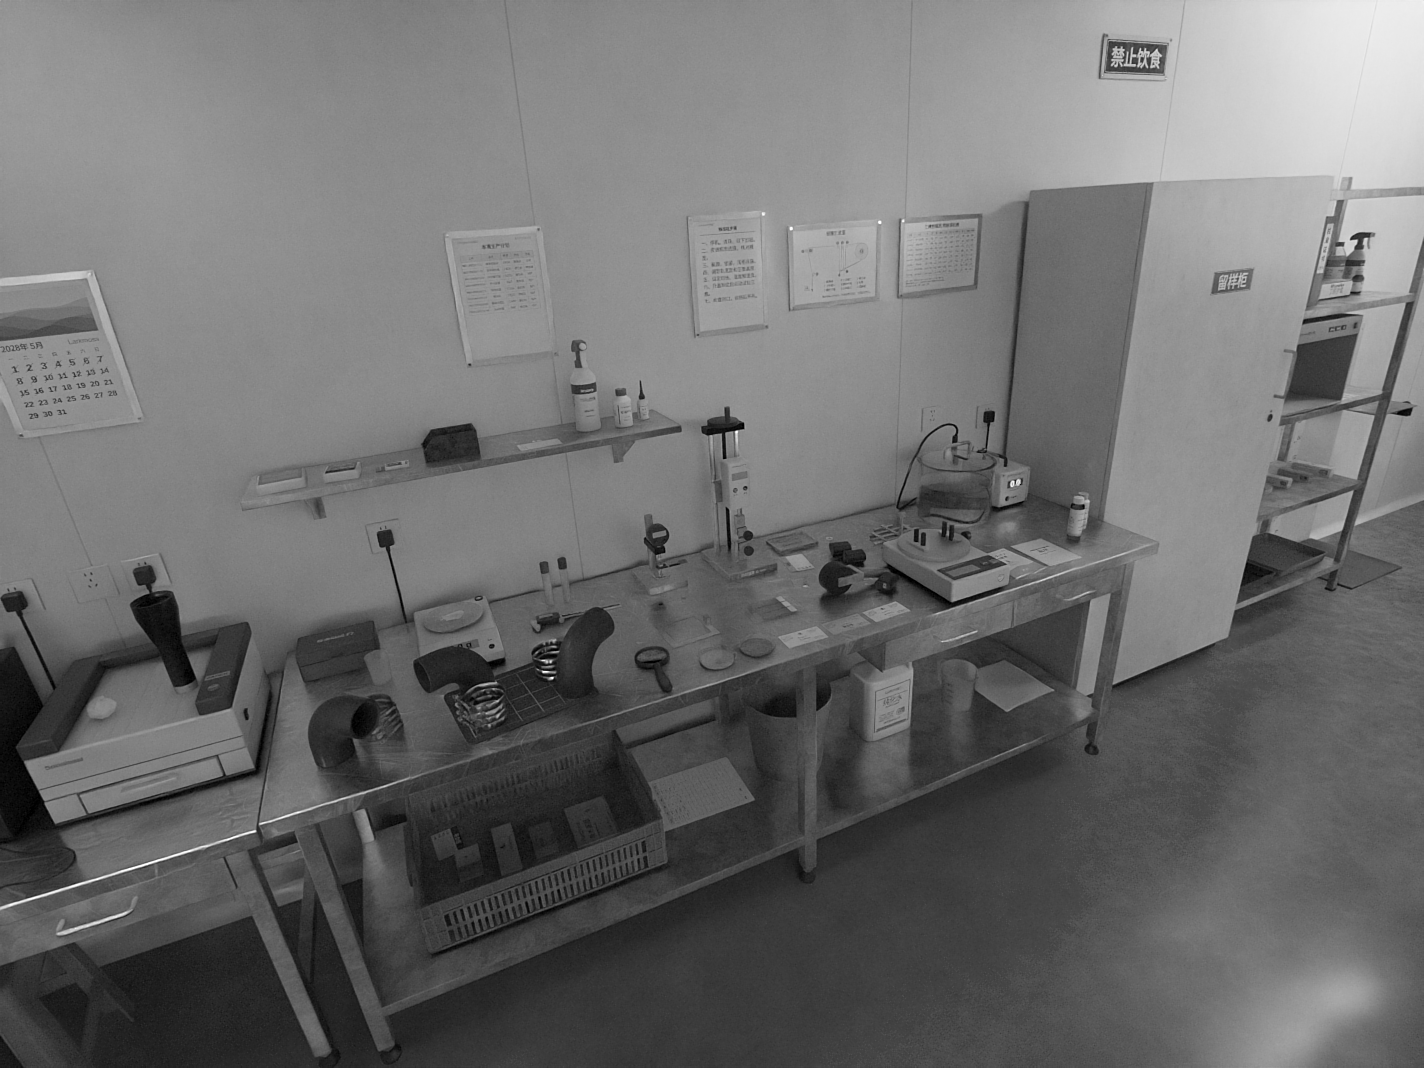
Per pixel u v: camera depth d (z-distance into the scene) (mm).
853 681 2348
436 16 1608
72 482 1614
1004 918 1935
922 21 2070
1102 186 2143
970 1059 1614
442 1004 1810
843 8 1968
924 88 2141
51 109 1400
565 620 1961
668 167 1920
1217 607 2863
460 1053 1696
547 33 1706
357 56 1574
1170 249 2114
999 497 2458
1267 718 2591
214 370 1657
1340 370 2847
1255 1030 1620
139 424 1631
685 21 1819
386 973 1703
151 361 1602
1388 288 3464
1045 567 2061
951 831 2222
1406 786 2247
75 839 1379
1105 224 2160
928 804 2330
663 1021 1740
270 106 1541
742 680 1682
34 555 1628
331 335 1731
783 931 1945
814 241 2153
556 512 2109
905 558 2041
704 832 2050
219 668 1552
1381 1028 1598
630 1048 1686
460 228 1768
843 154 2106
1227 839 2117
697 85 1882
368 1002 1602
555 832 2065
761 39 1908
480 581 2083
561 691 1629
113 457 1631
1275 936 1825
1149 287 2129
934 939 1893
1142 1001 1703
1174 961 1787
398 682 1733
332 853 2171
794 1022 1718
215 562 1787
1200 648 2988
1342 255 2926
